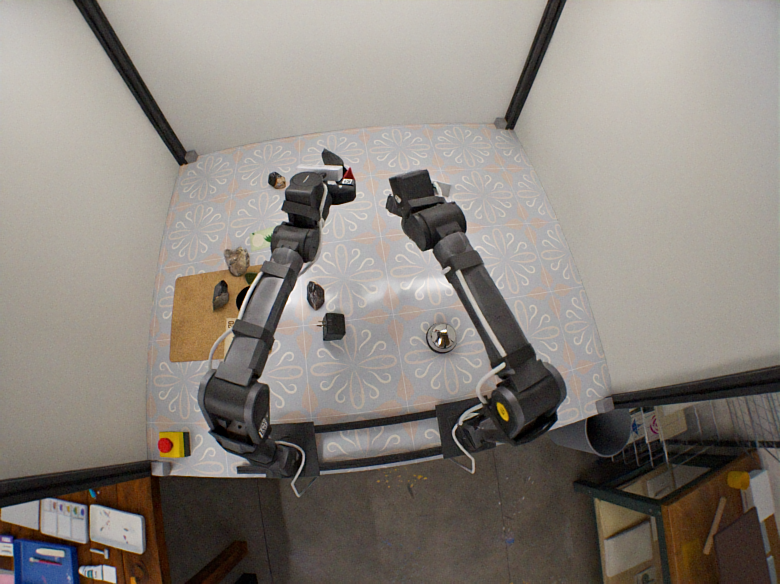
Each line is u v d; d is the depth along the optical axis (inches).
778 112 10.39
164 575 23.99
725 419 37.50
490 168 42.05
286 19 27.14
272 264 18.63
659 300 23.33
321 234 21.76
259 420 14.83
